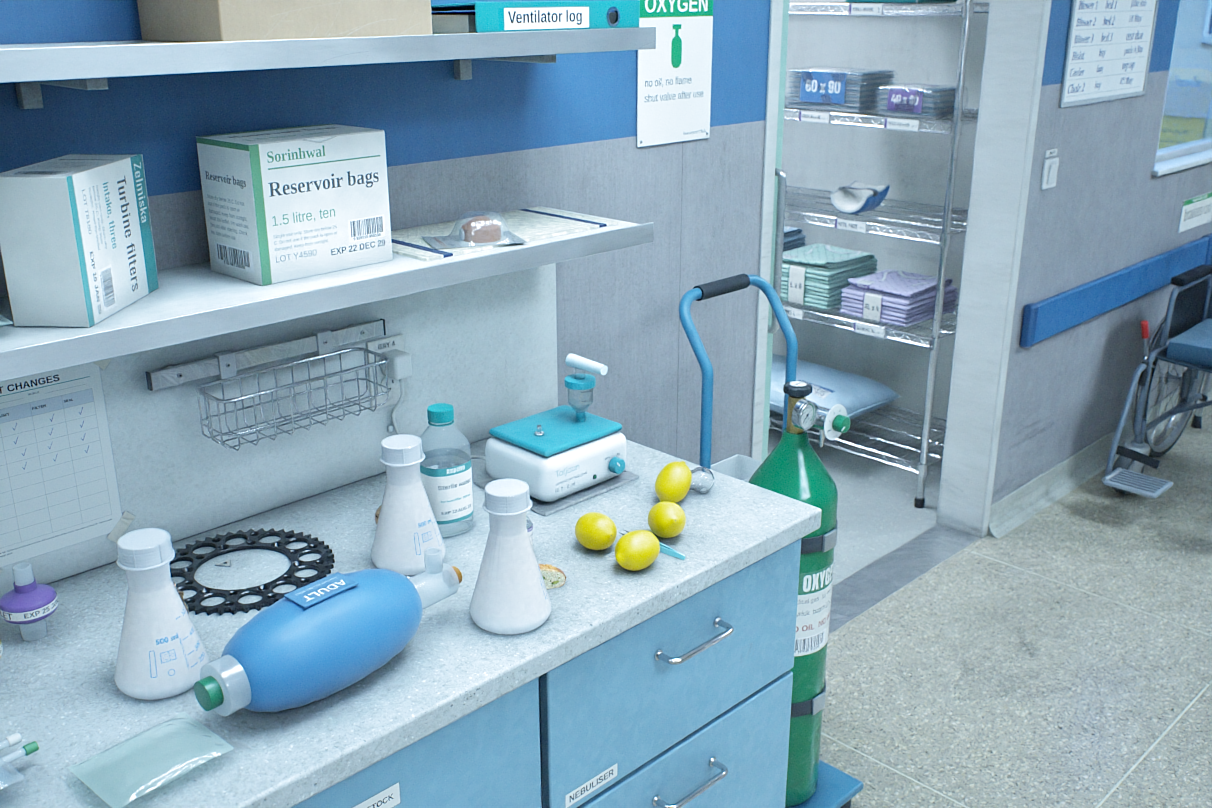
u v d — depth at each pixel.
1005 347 3.515
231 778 1.188
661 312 2.361
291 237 1.516
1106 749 2.688
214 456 1.714
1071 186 3.593
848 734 2.746
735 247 2.482
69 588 1.568
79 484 1.578
